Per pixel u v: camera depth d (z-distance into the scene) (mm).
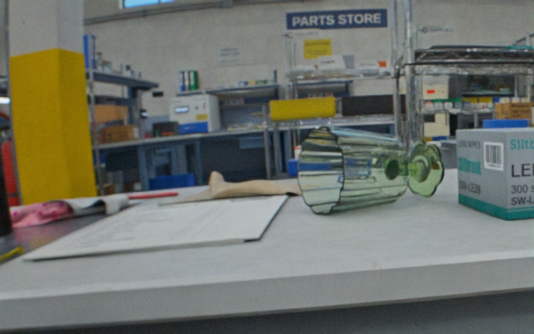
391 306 400
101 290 312
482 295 414
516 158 469
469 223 473
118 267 357
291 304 343
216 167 7419
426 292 361
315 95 7368
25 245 448
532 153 474
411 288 359
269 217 514
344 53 7444
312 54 7340
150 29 6709
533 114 3452
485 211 520
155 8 6650
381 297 355
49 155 1453
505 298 419
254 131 6668
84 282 319
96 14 6445
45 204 601
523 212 483
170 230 469
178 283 324
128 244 414
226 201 648
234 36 7029
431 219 497
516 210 480
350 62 4618
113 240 434
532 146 472
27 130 1414
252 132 6700
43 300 303
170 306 325
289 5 7097
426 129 7288
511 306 422
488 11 7734
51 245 431
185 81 6702
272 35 7151
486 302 416
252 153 7494
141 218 550
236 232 445
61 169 1474
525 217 485
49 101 1413
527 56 1591
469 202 555
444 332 415
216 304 332
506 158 466
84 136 1597
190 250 403
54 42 1373
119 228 494
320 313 390
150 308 322
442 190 697
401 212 540
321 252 384
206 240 417
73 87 1502
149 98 6949
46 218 603
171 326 367
